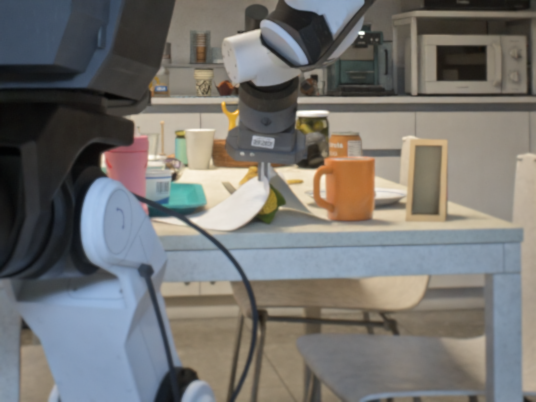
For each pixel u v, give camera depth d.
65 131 1.148
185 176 2.705
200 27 5.395
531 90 5.460
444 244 1.783
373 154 4.928
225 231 1.748
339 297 2.956
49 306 1.295
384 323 2.775
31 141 1.091
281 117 1.710
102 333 1.292
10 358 1.668
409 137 3.119
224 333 4.486
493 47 5.053
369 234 1.758
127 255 1.224
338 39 1.389
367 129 4.879
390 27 5.541
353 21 1.386
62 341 1.315
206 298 4.779
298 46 1.383
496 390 1.781
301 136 1.798
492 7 5.045
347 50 5.035
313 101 4.828
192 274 1.715
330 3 1.335
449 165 4.928
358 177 1.862
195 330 4.539
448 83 5.012
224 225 1.787
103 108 1.239
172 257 1.712
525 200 2.403
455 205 2.099
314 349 2.292
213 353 4.162
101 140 1.224
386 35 5.536
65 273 1.199
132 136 1.291
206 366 3.976
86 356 1.315
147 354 1.350
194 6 5.396
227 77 5.232
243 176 2.705
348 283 3.105
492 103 5.026
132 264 1.243
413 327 4.592
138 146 1.740
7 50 1.119
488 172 4.954
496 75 4.999
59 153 1.136
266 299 2.818
